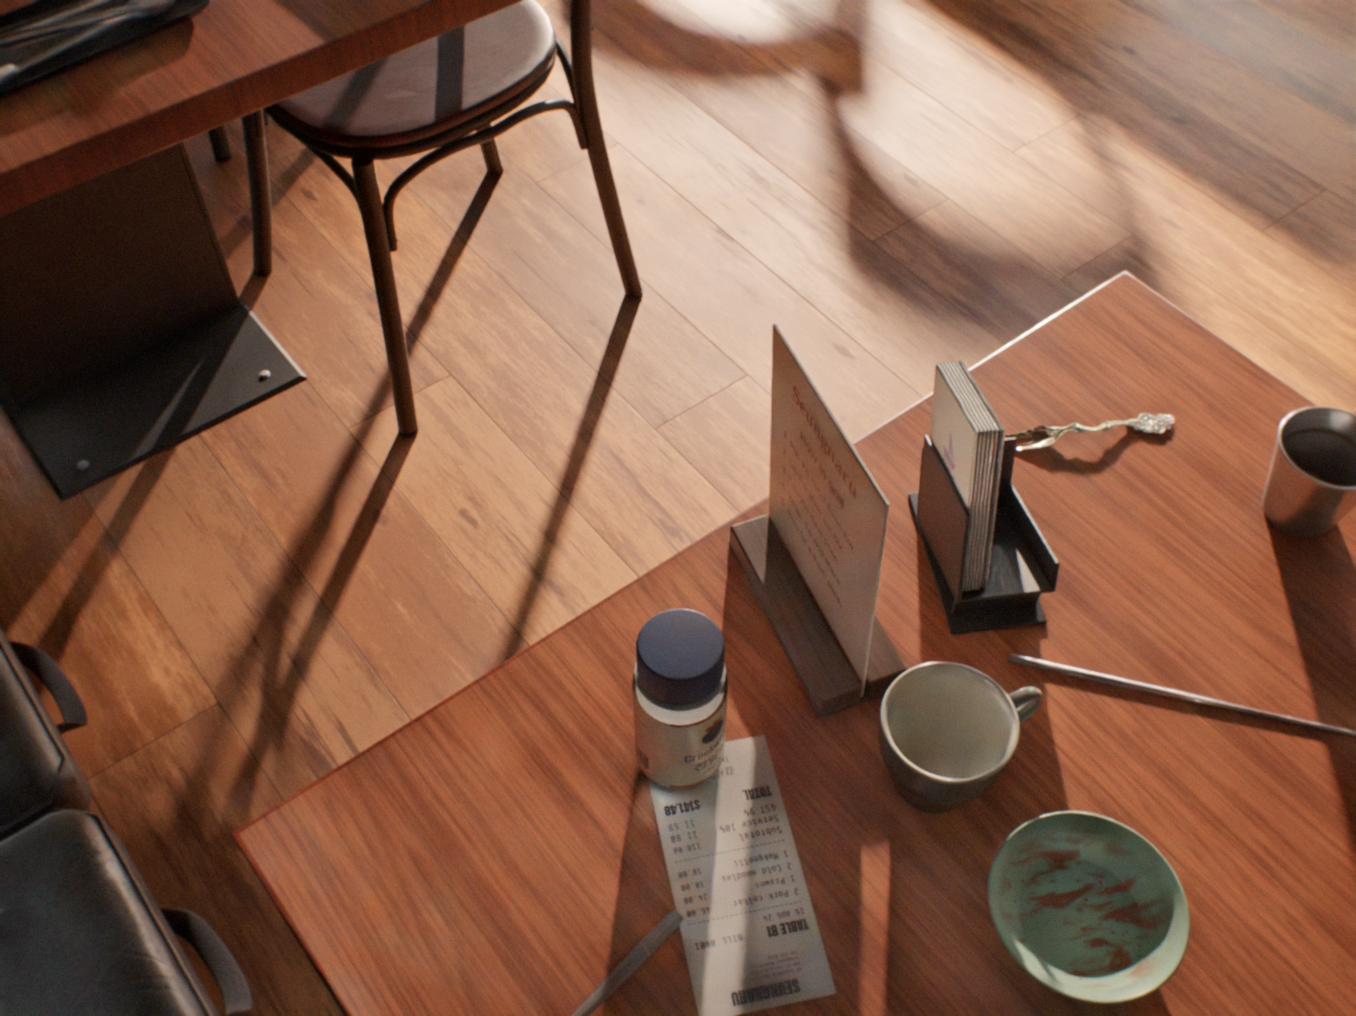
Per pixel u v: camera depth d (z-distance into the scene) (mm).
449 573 1859
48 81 1303
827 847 833
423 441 2003
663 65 2574
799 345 2126
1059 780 861
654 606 940
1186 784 860
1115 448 1029
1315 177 2383
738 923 803
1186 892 817
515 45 1823
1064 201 2340
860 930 801
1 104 1281
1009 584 913
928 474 938
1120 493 1003
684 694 764
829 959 791
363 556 1875
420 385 2071
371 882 818
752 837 836
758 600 940
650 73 2559
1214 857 830
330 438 2005
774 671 909
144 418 2019
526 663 911
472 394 2060
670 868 823
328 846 832
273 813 845
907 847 833
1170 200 2343
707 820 842
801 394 796
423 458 1983
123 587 1842
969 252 2260
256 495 1939
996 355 1088
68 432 2002
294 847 831
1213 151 2425
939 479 912
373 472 1966
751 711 890
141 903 1115
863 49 2609
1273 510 975
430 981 782
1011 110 2495
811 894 815
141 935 1087
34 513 1918
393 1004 774
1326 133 2458
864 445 1030
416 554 1878
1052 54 2602
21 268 1882
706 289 2202
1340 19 2679
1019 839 809
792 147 2426
